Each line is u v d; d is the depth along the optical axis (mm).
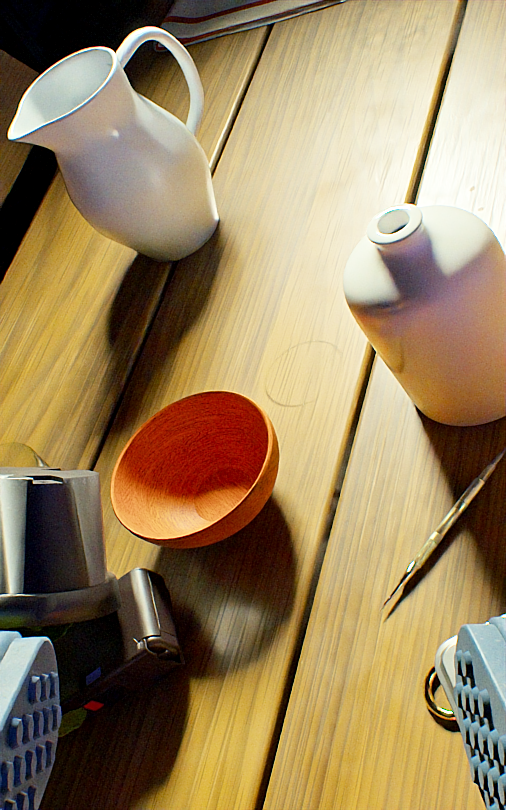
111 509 743
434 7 946
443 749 527
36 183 2716
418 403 645
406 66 910
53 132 778
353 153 870
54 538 562
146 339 856
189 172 829
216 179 942
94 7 3224
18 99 1145
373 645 580
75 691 614
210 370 786
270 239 851
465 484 617
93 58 819
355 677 573
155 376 812
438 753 527
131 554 707
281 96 976
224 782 572
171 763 594
